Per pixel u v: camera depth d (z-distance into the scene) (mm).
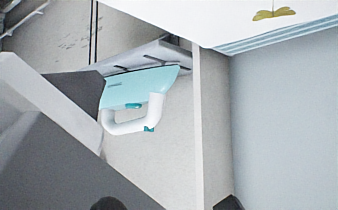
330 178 547
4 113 52
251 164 651
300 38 616
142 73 722
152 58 674
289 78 621
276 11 474
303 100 596
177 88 833
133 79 733
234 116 694
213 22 511
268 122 638
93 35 1151
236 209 131
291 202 586
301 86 602
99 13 1143
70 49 1253
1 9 1736
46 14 1451
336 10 475
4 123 53
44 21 1455
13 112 52
